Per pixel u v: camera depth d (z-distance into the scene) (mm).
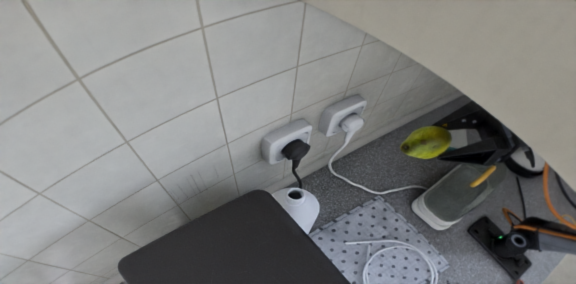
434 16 112
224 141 413
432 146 440
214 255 326
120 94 236
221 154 441
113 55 193
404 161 738
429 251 672
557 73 91
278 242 332
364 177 721
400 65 466
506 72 110
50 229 345
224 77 291
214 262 324
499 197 720
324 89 422
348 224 685
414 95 645
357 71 418
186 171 428
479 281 655
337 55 353
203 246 329
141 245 566
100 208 378
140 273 318
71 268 469
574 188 124
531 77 102
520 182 737
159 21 185
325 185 711
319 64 354
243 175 554
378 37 149
